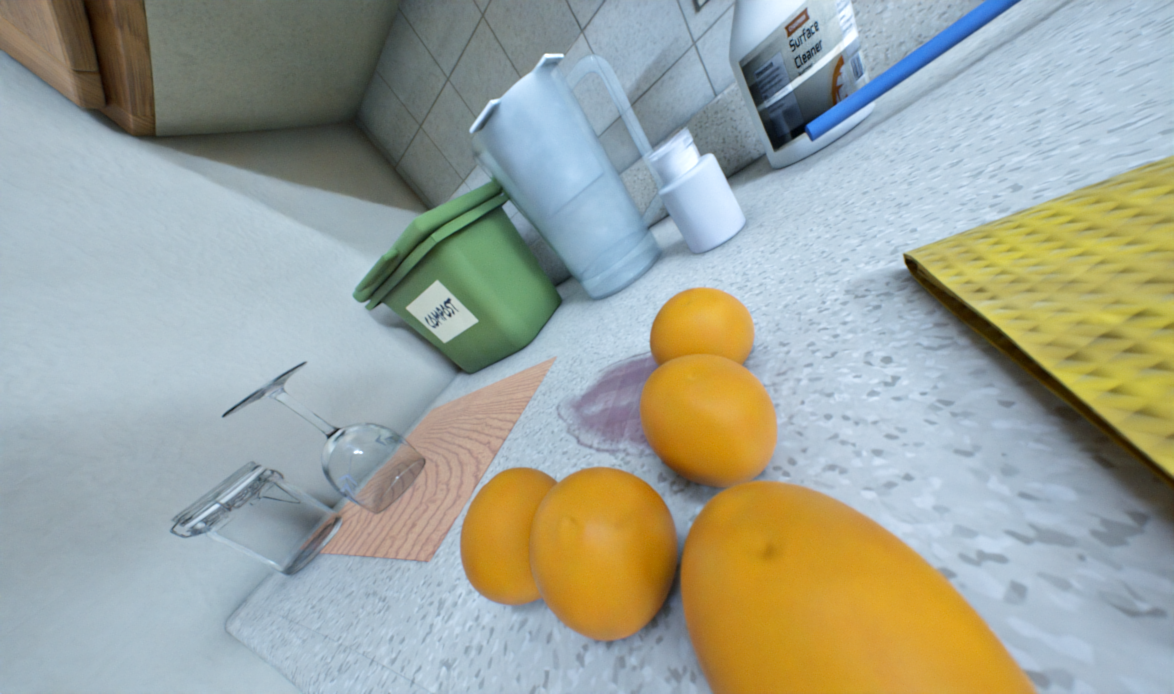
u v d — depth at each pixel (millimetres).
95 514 379
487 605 171
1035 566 87
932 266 146
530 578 135
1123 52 209
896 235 194
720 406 113
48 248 415
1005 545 90
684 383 121
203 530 352
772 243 272
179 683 385
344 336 560
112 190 457
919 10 390
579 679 122
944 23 391
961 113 254
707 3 437
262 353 487
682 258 375
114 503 386
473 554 136
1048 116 201
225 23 434
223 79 482
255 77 503
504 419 336
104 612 370
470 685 147
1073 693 76
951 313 141
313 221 587
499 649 149
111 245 439
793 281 216
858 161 292
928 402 121
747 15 340
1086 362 99
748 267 266
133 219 457
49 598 358
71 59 414
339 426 518
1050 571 85
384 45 597
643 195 572
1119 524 87
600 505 108
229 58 465
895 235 194
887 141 288
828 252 218
